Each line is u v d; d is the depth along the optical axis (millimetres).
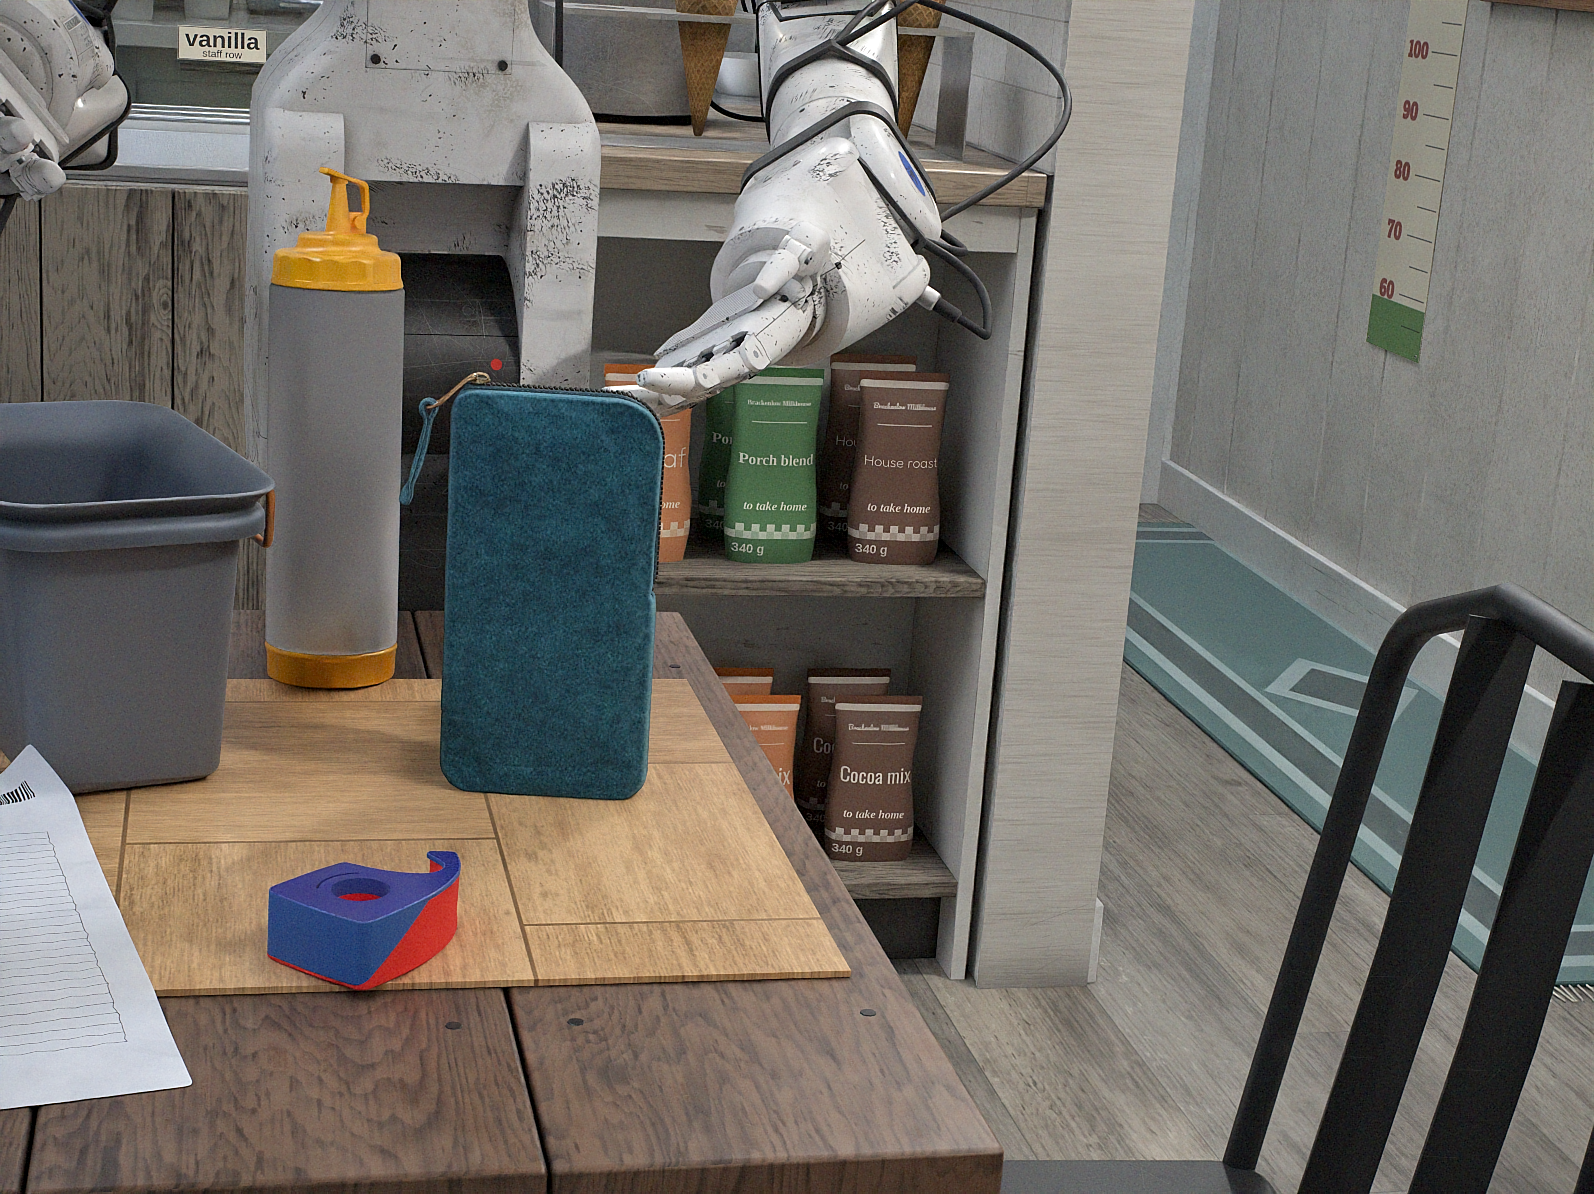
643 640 1126
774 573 2648
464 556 1113
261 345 1465
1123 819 3352
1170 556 4764
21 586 1060
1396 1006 1335
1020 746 2715
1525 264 3783
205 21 4079
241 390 2436
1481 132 3919
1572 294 3650
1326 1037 2726
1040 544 2654
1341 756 3658
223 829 1078
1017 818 2738
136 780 1111
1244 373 4823
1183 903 3075
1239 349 4847
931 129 2979
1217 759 3624
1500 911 1202
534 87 1462
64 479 1233
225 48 2406
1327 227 4464
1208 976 2864
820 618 2933
